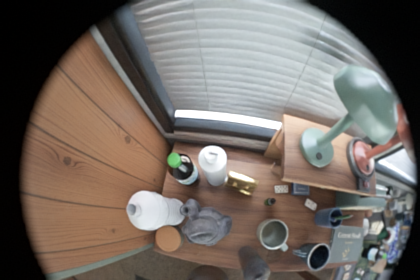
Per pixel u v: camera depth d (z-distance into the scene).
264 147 0.481
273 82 0.248
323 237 0.446
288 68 0.203
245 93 0.299
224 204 0.493
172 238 0.454
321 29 0.096
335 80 0.119
